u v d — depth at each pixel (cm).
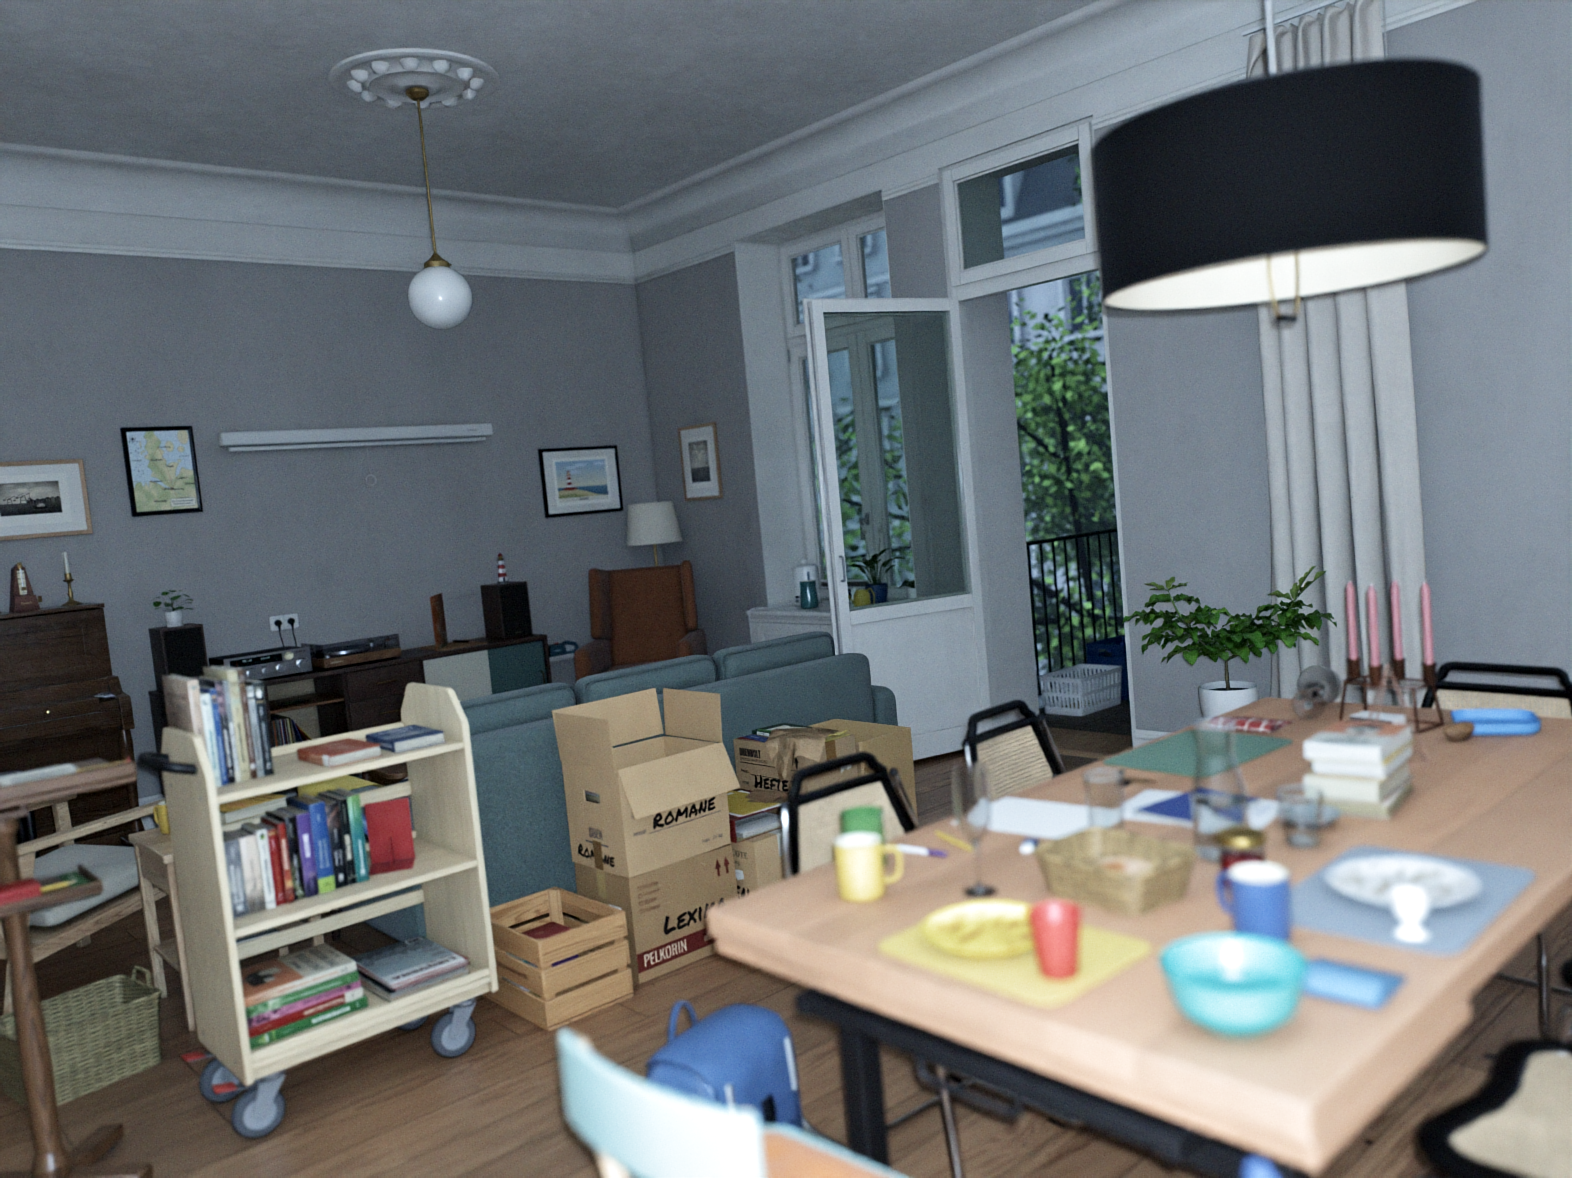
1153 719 563.5
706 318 775.3
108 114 532.8
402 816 329.1
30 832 517.8
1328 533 467.9
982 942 175.9
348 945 420.5
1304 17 452.9
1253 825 222.5
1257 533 514.3
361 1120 294.7
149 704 624.2
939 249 625.4
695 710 395.0
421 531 724.0
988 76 577.2
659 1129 129.6
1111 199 229.0
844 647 588.4
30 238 589.6
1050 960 161.6
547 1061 317.4
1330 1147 130.0
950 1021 165.8
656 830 367.5
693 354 789.8
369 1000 315.9
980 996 160.3
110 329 612.8
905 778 435.1
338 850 308.2
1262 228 204.4
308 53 485.6
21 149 563.0
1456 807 222.4
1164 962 148.8
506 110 575.1
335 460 689.4
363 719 651.2
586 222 792.3
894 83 587.1
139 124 548.8
